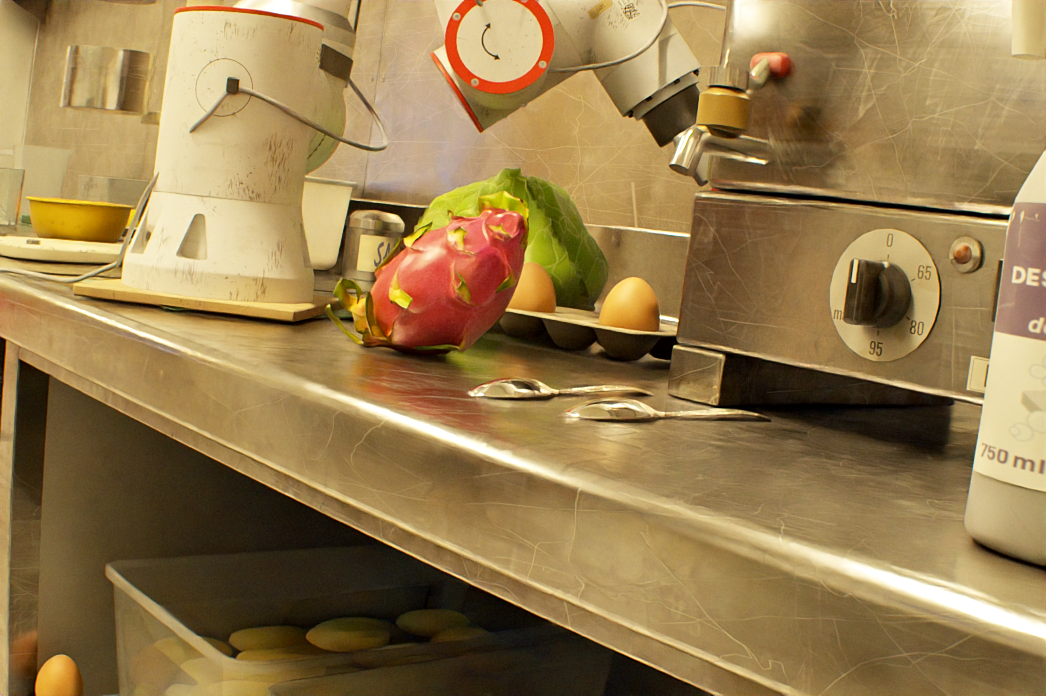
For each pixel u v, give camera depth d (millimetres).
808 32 653
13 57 2930
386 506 553
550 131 1468
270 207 920
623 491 448
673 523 425
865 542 394
